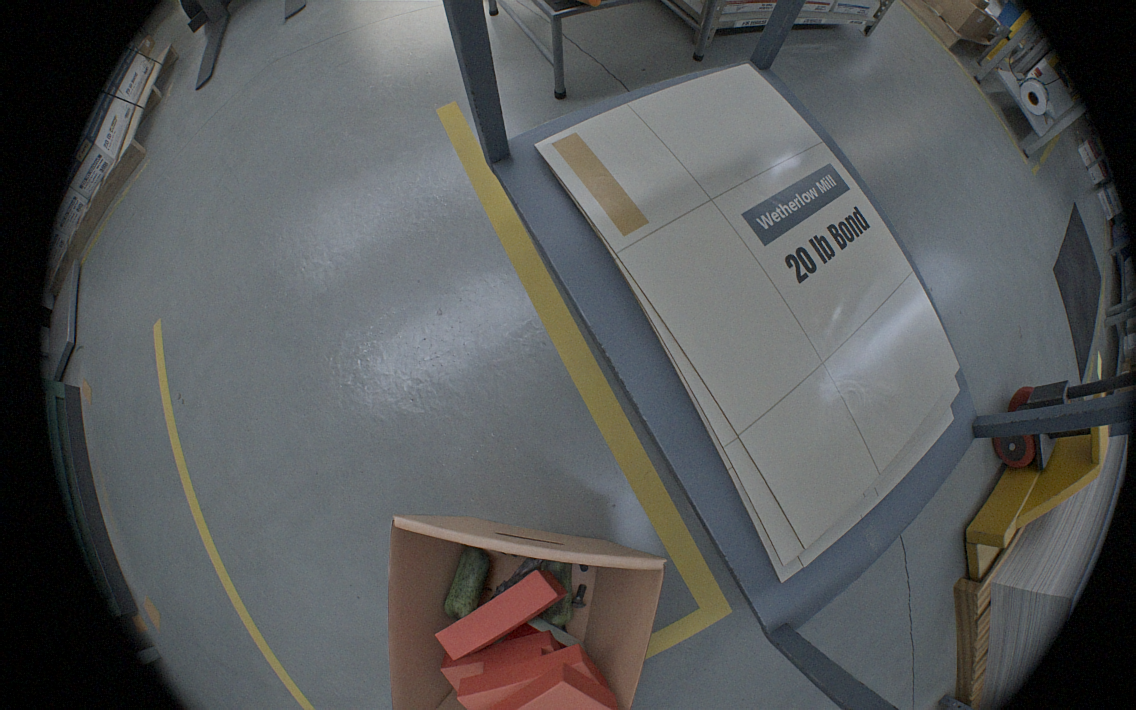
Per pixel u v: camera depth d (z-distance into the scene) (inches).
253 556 24.52
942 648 24.85
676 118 23.57
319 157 31.36
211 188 30.52
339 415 27.53
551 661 18.17
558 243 22.96
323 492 26.36
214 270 28.90
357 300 29.13
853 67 37.57
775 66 35.92
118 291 27.50
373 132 31.95
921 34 43.81
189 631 20.78
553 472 27.74
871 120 35.69
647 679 24.93
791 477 20.03
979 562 24.23
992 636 20.18
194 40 37.63
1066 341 33.53
